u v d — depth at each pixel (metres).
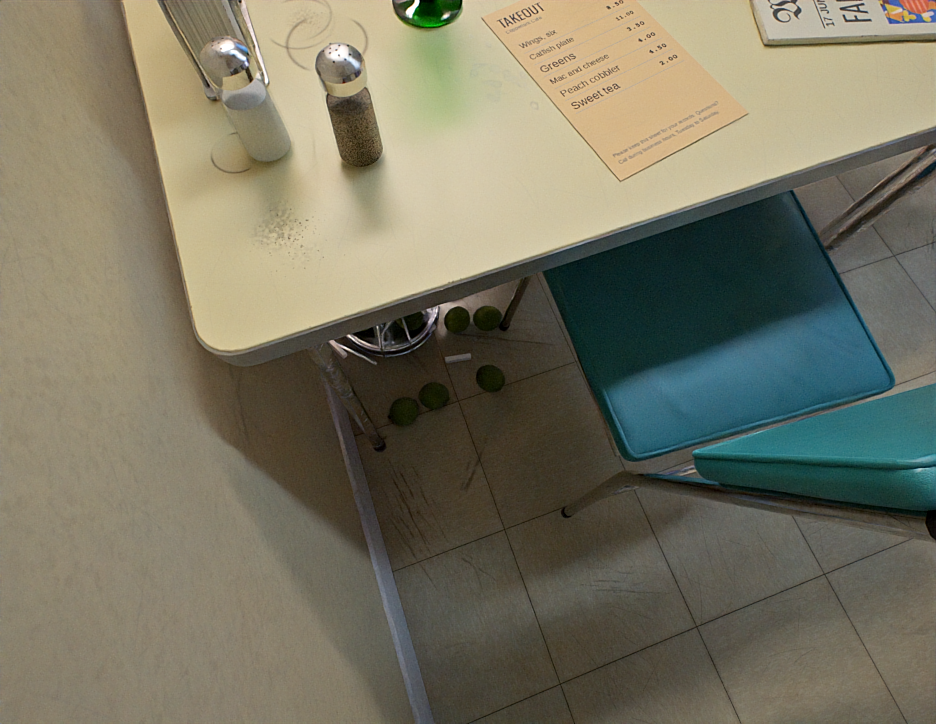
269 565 0.416
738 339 0.642
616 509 1.013
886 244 1.230
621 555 0.985
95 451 0.247
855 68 0.419
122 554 0.242
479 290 0.373
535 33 0.425
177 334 0.384
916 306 1.176
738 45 0.426
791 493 0.343
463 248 0.357
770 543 0.998
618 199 0.373
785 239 0.692
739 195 0.383
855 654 0.938
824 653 0.937
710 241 0.688
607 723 0.894
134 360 0.310
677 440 0.602
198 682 0.269
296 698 0.385
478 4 0.437
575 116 0.396
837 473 0.282
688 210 0.375
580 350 0.647
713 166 0.384
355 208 0.366
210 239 0.355
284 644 0.395
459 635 0.934
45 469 0.212
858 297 1.181
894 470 0.249
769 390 0.621
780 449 0.347
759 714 0.903
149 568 0.259
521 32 0.425
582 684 0.912
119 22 0.493
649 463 1.045
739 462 0.371
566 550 0.986
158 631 0.250
